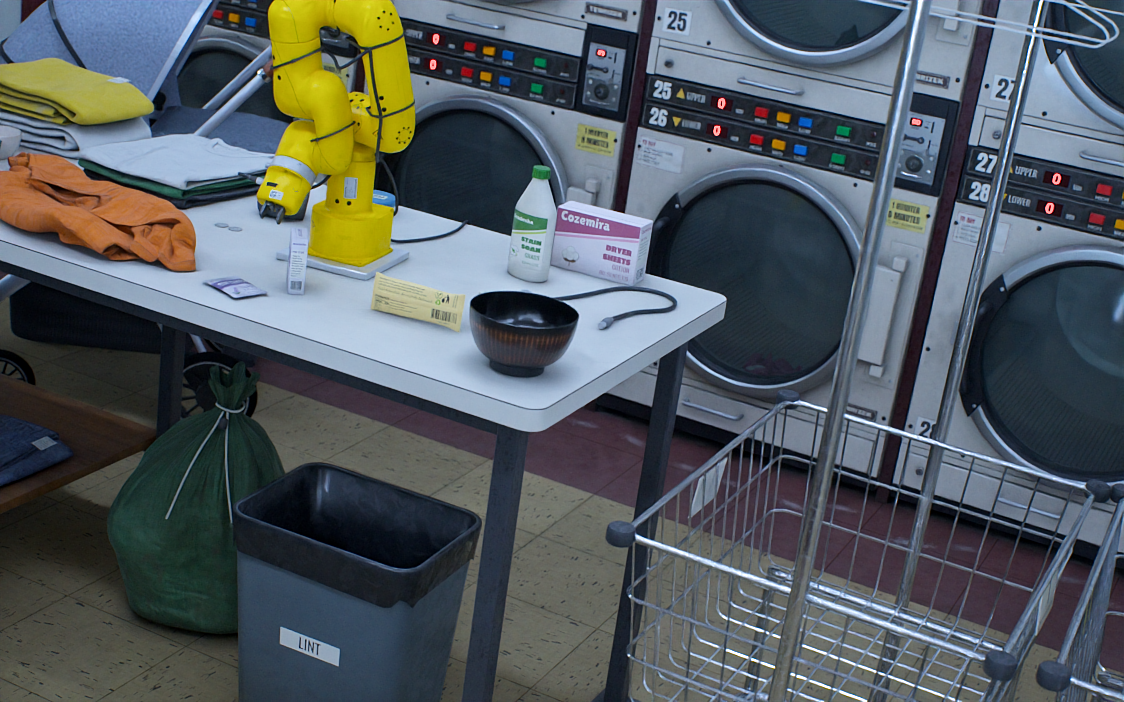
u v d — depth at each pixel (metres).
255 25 4.889
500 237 3.164
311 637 2.834
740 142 4.282
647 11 4.324
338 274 2.825
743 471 4.443
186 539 3.196
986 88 3.960
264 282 2.735
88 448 3.533
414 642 2.810
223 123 4.221
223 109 3.891
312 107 2.679
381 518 3.018
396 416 4.486
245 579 2.860
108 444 3.564
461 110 4.594
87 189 2.963
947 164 4.070
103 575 3.479
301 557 2.779
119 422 3.678
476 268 2.960
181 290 2.645
